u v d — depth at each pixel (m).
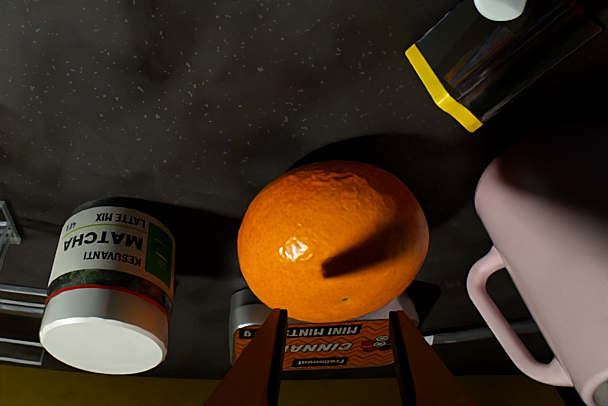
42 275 0.245
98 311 0.161
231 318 0.233
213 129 0.177
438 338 0.256
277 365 0.107
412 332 0.108
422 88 0.160
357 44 0.152
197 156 0.186
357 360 0.242
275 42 0.154
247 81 0.164
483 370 0.291
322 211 0.146
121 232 0.188
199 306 0.253
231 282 0.236
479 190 0.179
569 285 0.130
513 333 0.163
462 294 0.235
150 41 0.157
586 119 0.157
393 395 0.295
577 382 0.127
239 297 0.236
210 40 0.155
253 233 0.160
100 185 0.200
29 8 0.153
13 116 0.181
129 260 0.179
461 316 0.249
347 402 0.294
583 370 0.123
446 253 0.214
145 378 0.319
